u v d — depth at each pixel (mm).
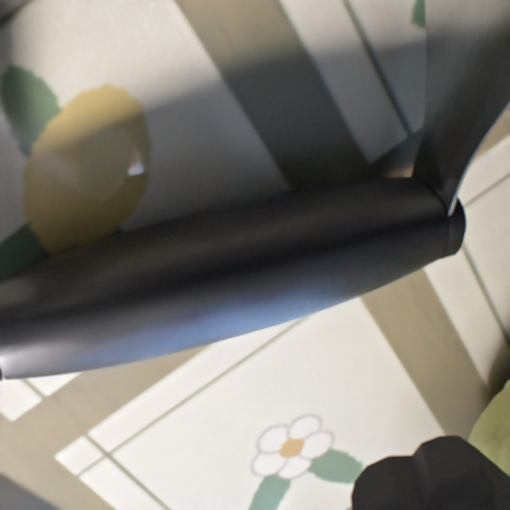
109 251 150
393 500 93
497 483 88
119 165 156
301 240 147
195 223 153
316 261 147
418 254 154
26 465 194
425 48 158
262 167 164
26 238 159
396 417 215
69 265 149
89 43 142
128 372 187
